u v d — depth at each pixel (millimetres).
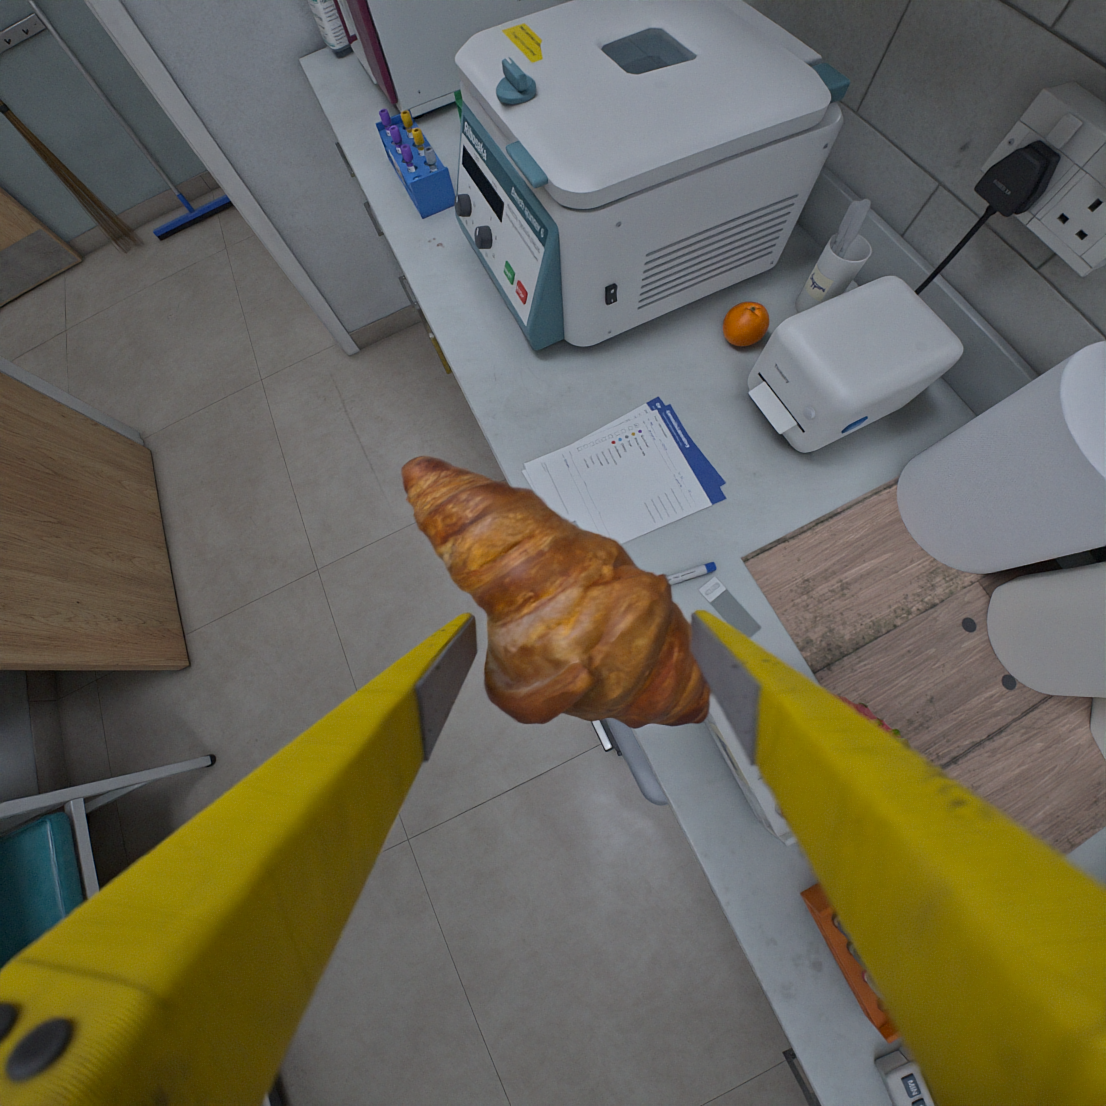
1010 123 379
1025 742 427
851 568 493
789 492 526
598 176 383
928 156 458
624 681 136
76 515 1241
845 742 69
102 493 1368
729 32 428
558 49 437
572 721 1285
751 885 415
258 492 1589
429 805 1249
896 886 51
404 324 1729
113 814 1301
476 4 663
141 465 1595
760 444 547
